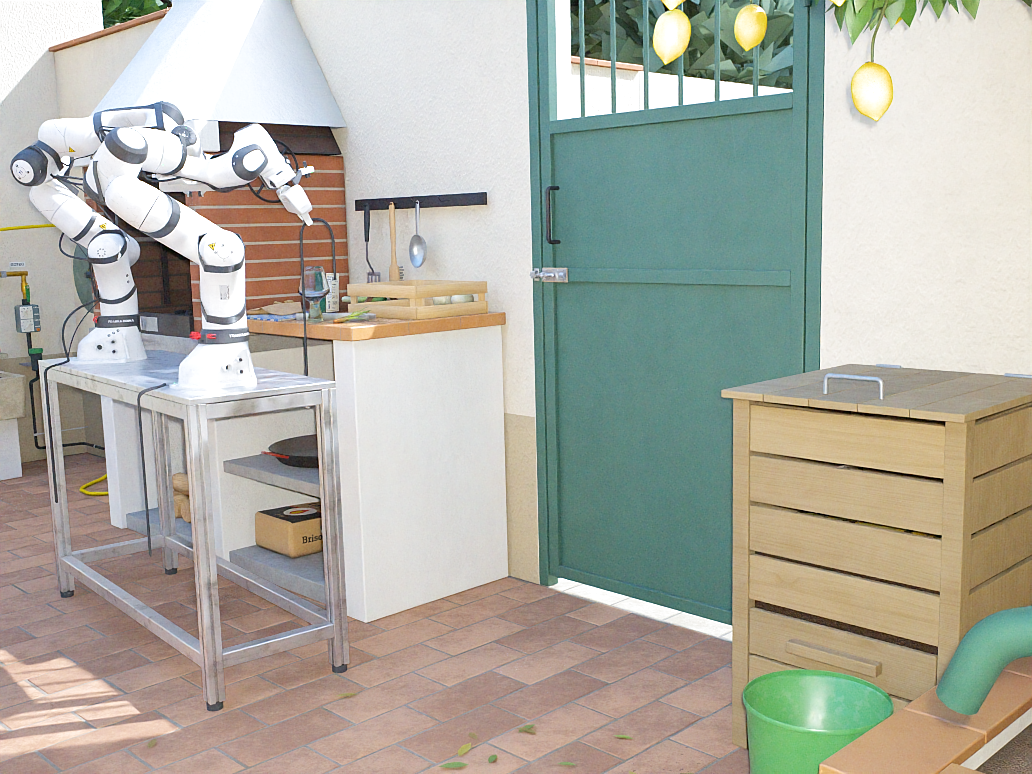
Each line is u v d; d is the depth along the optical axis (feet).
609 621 10.688
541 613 10.944
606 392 10.901
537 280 11.288
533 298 11.378
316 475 11.647
